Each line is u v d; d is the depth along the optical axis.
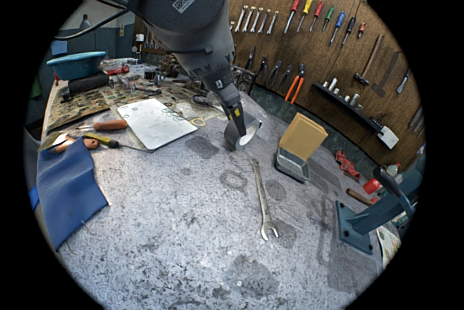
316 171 0.428
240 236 0.192
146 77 0.680
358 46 0.320
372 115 0.422
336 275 0.133
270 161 0.388
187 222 0.188
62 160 0.146
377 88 0.350
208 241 0.172
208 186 0.258
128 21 1.019
